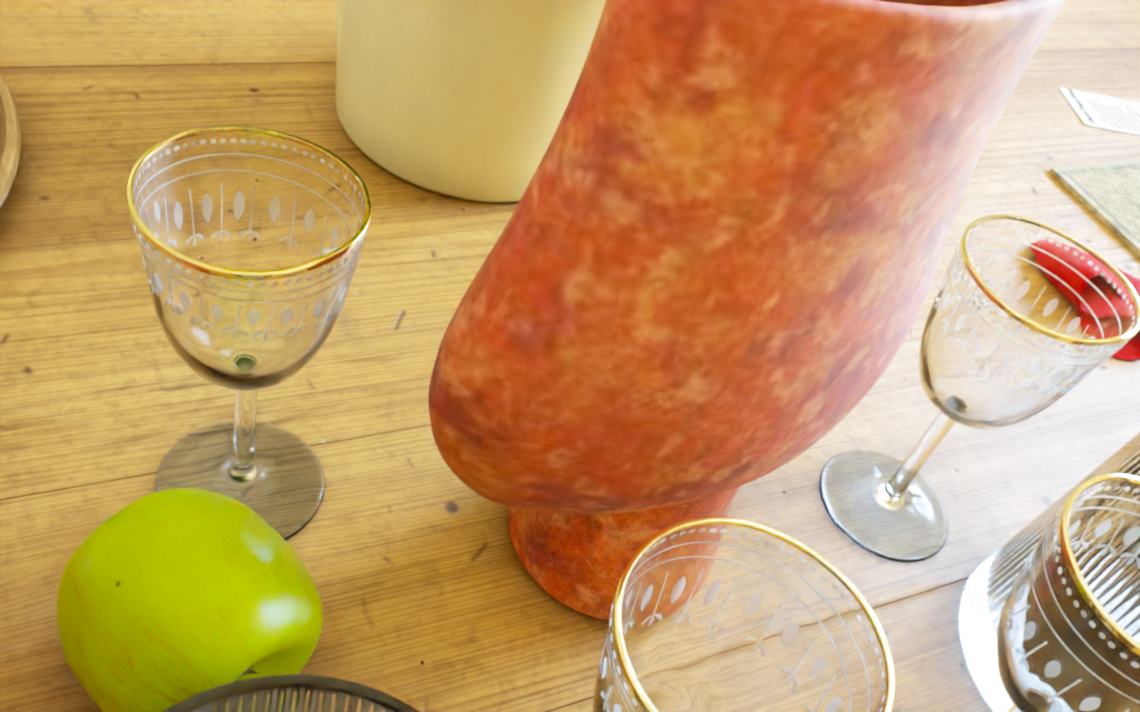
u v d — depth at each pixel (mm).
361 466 457
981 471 548
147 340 476
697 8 238
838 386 345
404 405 486
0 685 359
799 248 287
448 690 397
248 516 350
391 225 569
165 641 314
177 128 581
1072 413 599
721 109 254
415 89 549
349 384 486
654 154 263
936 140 283
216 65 629
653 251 280
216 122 593
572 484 334
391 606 415
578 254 282
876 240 300
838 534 496
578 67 545
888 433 551
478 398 309
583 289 287
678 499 357
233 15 669
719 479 351
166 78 609
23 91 571
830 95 255
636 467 329
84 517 409
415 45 532
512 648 415
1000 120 826
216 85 616
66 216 516
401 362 503
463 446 324
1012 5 262
